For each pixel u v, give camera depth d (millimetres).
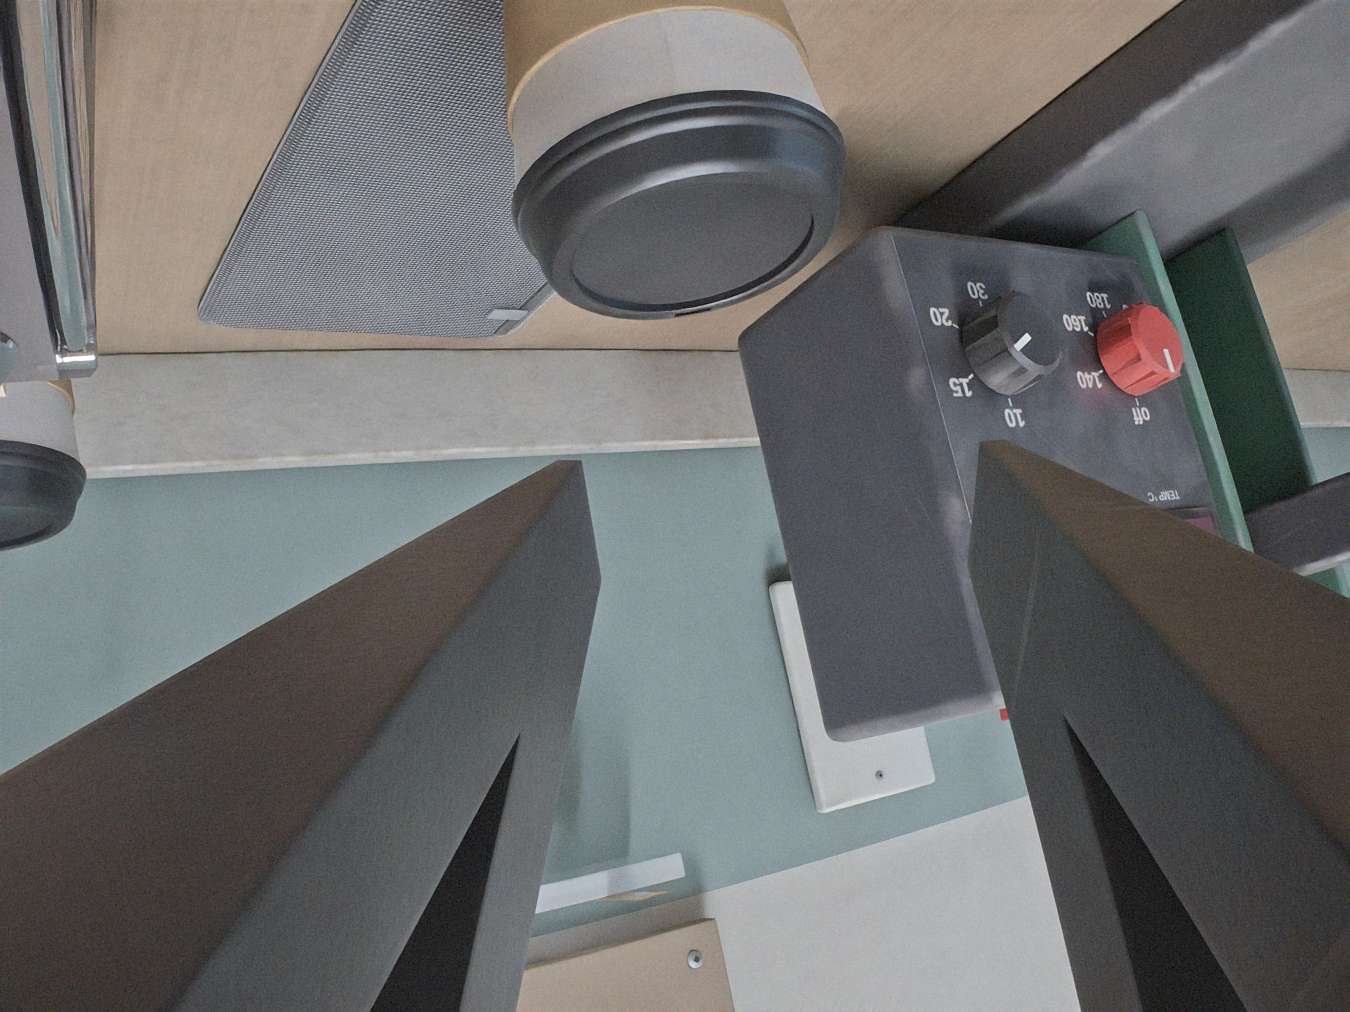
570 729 67
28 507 270
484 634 51
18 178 141
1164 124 358
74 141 150
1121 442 373
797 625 555
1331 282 664
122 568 423
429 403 491
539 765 61
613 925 477
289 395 461
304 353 469
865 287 352
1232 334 462
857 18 323
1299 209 454
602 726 503
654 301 235
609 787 496
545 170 196
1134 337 368
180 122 300
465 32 285
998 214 416
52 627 403
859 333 356
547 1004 437
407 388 488
